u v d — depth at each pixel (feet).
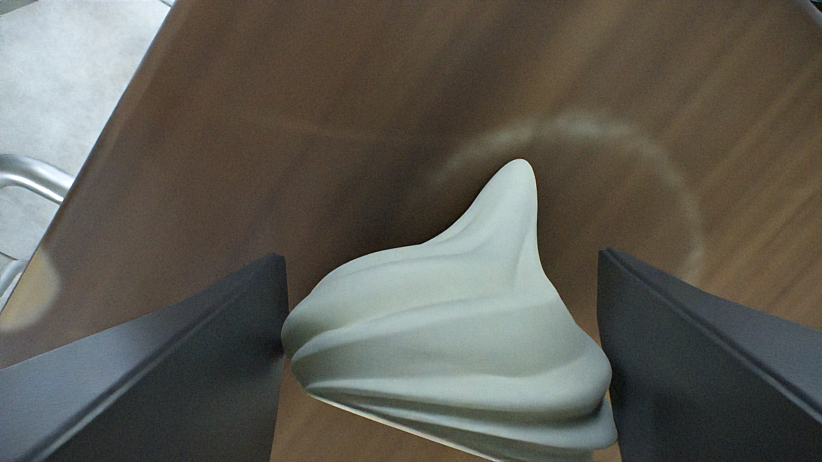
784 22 0.397
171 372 0.234
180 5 0.348
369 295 0.314
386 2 0.360
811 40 0.405
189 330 0.257
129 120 0.366
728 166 0.433
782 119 0.424
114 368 0.218
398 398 0.291
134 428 0.209
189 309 0.277
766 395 0.199
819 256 0.475
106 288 0.406
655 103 0.407
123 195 0.383
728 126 0.421
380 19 0.363
